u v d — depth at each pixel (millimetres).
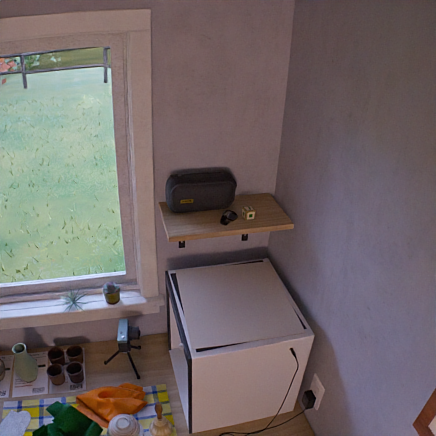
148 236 1410
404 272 817
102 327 1587
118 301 1508
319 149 1128
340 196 1046
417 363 782
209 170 1366
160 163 1306
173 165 1322
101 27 1031
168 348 1607
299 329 1186
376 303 924
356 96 921
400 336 839
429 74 677
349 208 1009
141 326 1638
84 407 1331
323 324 1197
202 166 1352
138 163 1266
